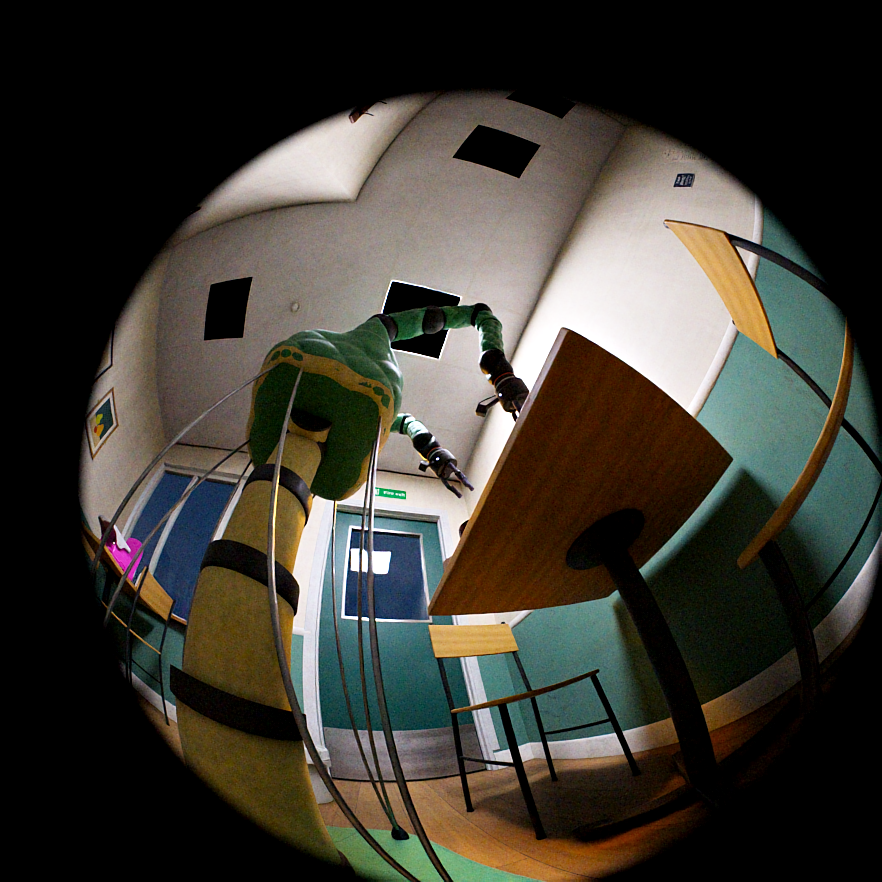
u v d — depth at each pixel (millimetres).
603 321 1095
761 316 198
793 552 310
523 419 335
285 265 1028
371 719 1021
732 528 529
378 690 144
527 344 1837
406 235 1194
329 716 922
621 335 990
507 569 566
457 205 1078
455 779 808
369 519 276
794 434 322
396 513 2252
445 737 1078
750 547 151
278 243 851
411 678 1324
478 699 1284
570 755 804
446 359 1980
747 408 480
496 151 674
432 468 859
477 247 1371
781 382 338
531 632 1379
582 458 392
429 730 1087
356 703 1062
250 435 412
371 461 483
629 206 704
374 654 166
